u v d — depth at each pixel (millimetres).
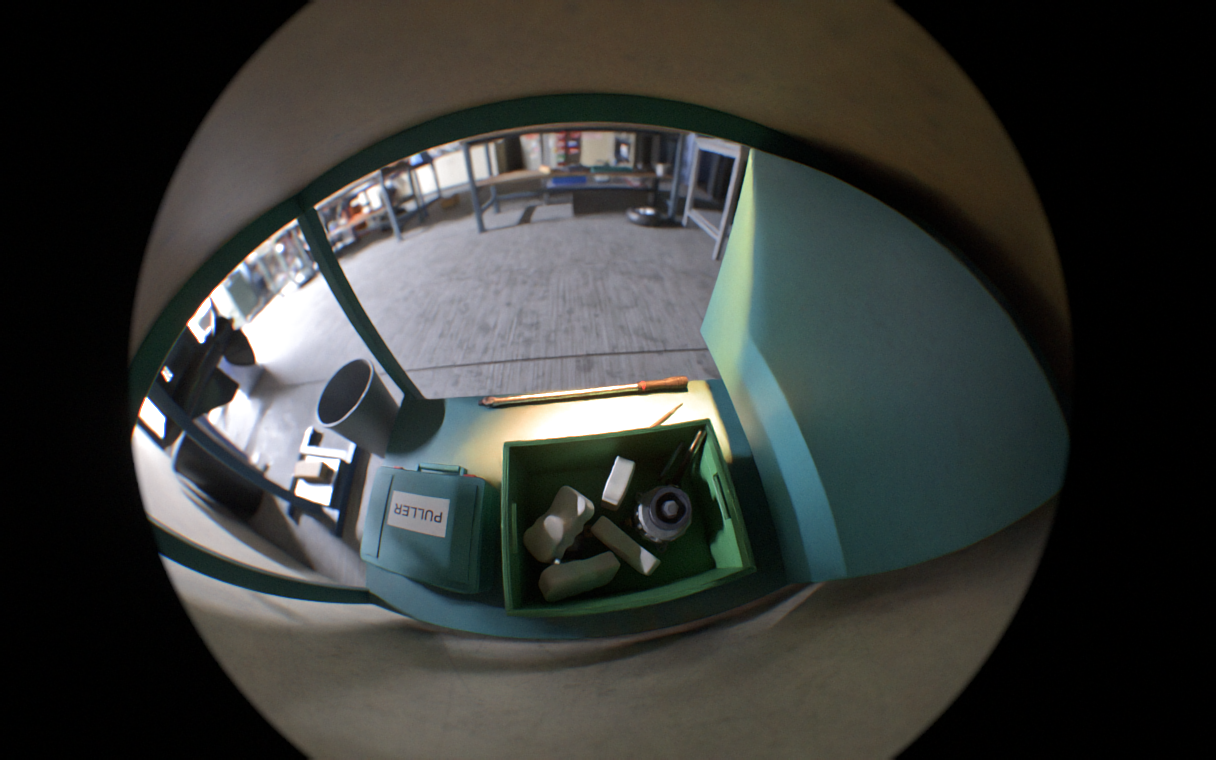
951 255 73
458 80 103
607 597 359
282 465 630
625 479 427
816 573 253
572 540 422
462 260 1686
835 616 187
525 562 406
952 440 91
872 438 203
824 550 251
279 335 1301
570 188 2322
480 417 676
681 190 3322
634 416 689
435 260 1736
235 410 734
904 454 152
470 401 707
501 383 986
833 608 214
